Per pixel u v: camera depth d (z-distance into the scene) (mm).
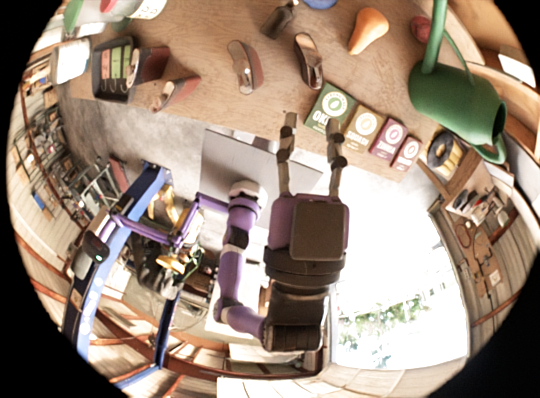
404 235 2278
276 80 316
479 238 722
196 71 303
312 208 91
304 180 553
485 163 312
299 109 353
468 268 703
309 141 400
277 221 108
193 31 241
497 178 277
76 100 944
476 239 771
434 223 1641
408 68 249
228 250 376
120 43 203
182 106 357
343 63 278
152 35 226
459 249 1084
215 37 256
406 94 290
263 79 316
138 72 206
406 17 167
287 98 340
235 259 354
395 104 312
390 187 1576
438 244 2875
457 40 121
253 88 232
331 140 148
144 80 244
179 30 233
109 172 1859
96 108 1111
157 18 197
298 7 211
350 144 382
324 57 276
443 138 791
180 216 1778
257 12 222
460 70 117
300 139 399
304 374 1748
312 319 88
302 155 1420
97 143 1475
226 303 229
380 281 4733
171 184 1778
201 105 356
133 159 1606
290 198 118
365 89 305
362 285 4817
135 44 211
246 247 422
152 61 227
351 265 3077
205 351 3561
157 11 173
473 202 419
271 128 387
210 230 2383
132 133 1363
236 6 211
